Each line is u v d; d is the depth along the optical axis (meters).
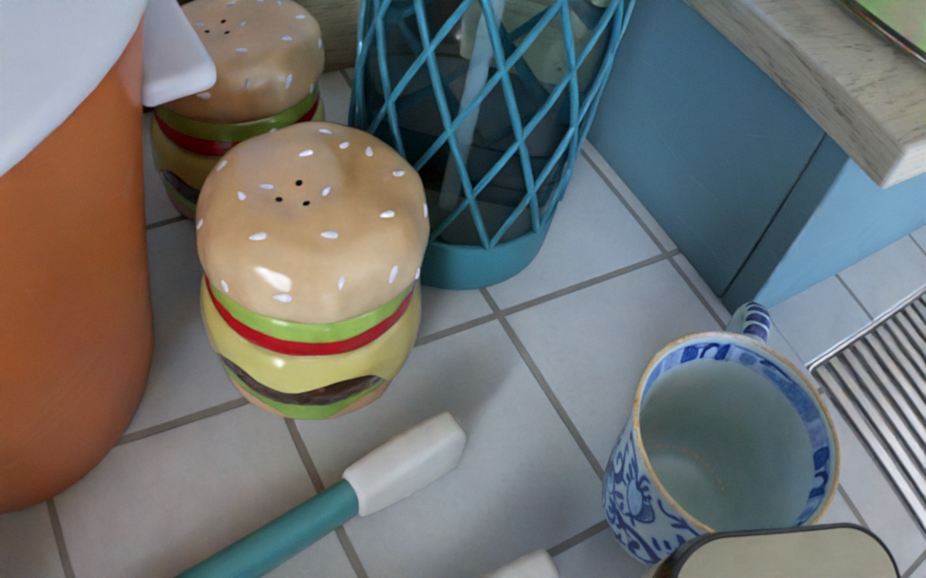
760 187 0.297
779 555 0.119
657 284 0.339
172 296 0.283
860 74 0.245
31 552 0.202
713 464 0.264
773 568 0.117
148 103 0.186
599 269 0.338
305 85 0.271
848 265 0.373
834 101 0.240
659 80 0.333
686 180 0.337
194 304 0.283
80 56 0.131
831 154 0.257
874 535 0.124
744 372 0.239
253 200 0.205
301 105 0.281
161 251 0.296
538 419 0.281
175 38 0.196
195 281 0.290
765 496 0.238
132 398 0.235
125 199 0.180
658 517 0.204
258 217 0.201
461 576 0.235
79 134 0.138
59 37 0.132
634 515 0.216
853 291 0.367
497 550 0.243
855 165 0.256
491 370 0.291
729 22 0.274
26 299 0.144
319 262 0.200
